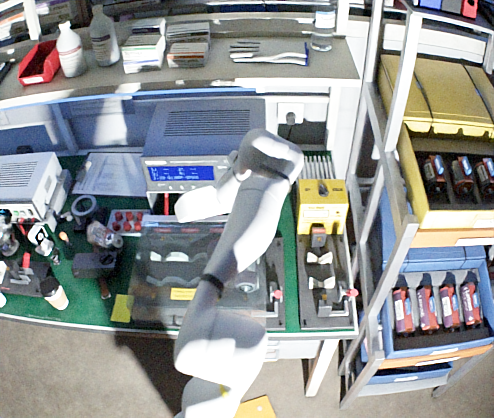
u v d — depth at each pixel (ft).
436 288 4.324
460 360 5.782
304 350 4.314
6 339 6.266
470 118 3.523
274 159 2.159
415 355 3.894
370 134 5.109
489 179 3.244
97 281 4.017
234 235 1.894
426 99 3.660
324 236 4.013
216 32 3.947
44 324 3.739
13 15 4.166
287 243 4.238
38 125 5.083
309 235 4.241
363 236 4.717
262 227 1.936
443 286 4.350
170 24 4.062
